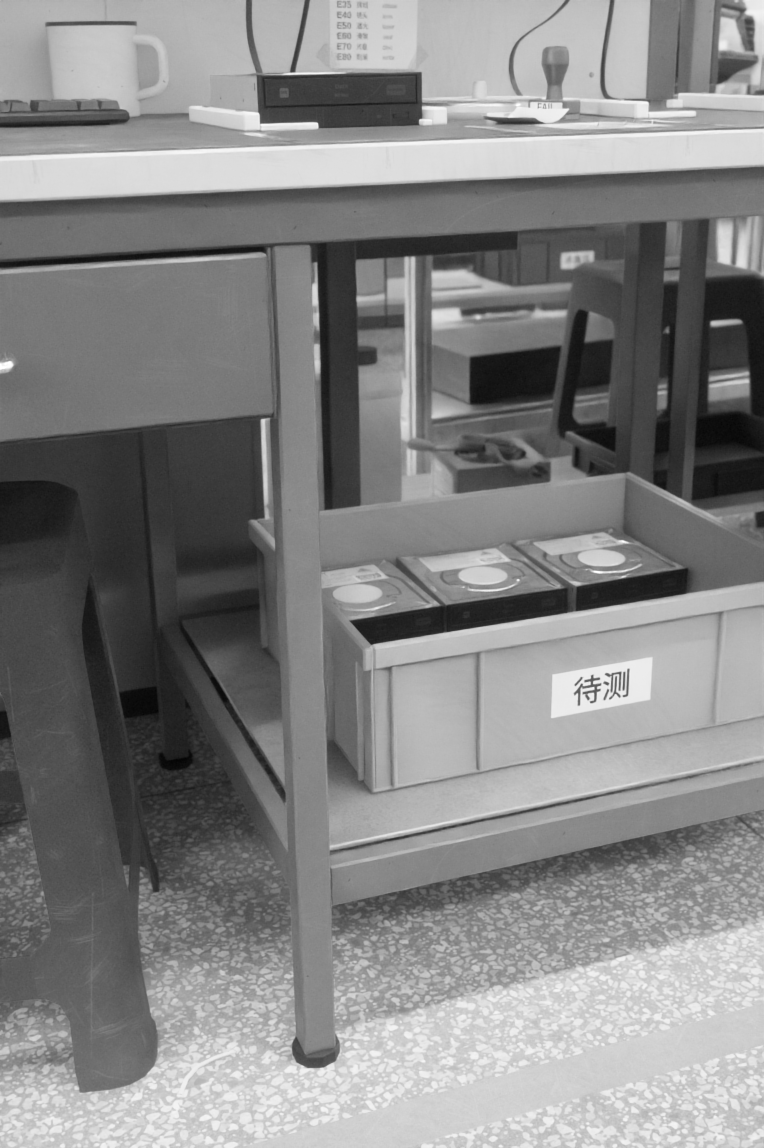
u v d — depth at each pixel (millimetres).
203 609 1890
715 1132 1175
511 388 3002
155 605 1708
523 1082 1234
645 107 1249
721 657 1393
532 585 1565
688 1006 1330
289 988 1364
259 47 1535
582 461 2358
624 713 1382
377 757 1296
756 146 1103
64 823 1169
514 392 3009
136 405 998
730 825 1639
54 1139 1178
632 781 1324
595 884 1527
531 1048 1277
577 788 1313
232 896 1514
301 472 1072
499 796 1301
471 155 1023
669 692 1393
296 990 1250
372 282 4121
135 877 1345
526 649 1316
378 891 1228
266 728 1439
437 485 2191
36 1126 1192
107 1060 1230
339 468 1811
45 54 1461
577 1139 1169
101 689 1470
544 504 1714
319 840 1185
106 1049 1227
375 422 2032
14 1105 1217
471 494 1678
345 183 996
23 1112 1208
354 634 1276
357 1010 1331
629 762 1360
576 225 1092
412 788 1318
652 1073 1242
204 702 1513
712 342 3221
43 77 1468
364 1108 1207
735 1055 1264
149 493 1659
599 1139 1169
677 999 1340
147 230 977
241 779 1375
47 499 1306
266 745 1404
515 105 1290
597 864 1564
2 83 1456
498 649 1305
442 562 1637
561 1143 1165
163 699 1751
